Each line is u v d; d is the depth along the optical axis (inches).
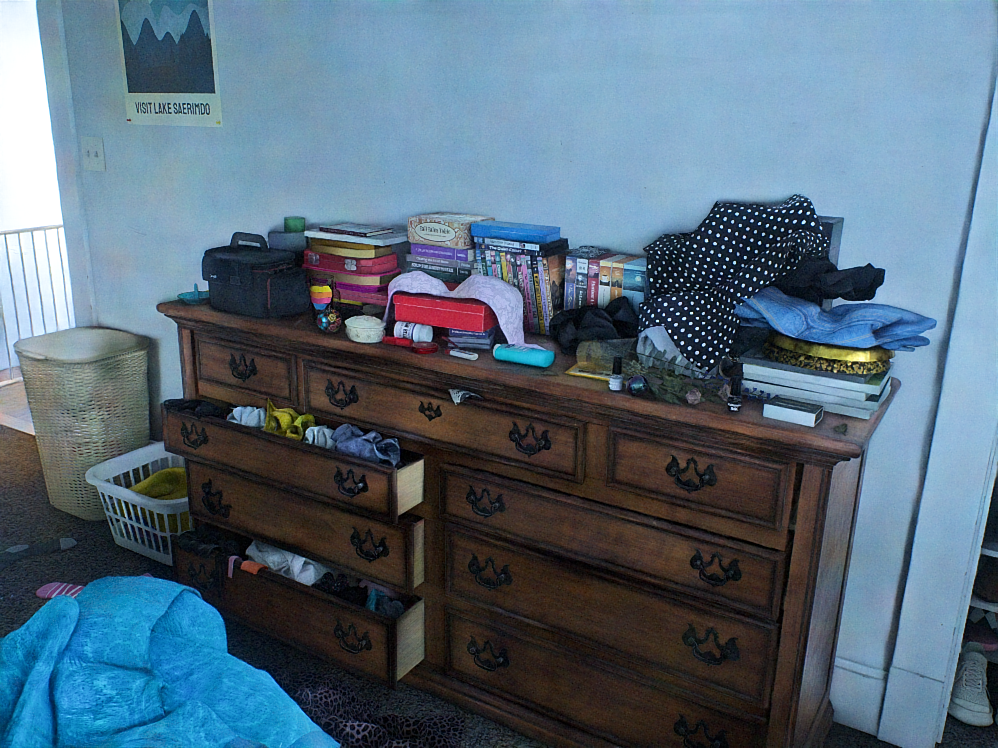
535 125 87.09
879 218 73.19
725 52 76.24
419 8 90.55
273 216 107.98
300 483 83.90
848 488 72.26
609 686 76.47
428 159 94.46
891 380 73.99
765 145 76.42
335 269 90.15
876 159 72.23
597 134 84.02
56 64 120.49
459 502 78.79
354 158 99.49
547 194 88.26
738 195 78.64
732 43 75.76
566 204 87.46
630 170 83.21
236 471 88.13
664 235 78.42
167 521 106.82
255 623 92.08
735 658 69.38
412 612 84.63
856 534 80.64
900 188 71.84
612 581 73.73
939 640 78.26
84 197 125.76
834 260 73.17
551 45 84.21
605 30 81.17
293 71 100.92
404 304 80.91
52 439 119.28
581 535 72.93
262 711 44.56
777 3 73.18
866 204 73.44
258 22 101.80
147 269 122.54
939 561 76.60
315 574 90.31
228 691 45.57
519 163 89.01
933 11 67.69
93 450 120.82
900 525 78.42
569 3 82.29
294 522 89.27
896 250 73.12
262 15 101.25
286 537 90.46
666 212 82.41
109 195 122.84
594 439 71.68
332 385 83.52
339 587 87.91
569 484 73.99
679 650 71.95
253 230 110.29
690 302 73.12
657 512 70.34
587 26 81.95
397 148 96.17
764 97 75.50
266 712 44.52
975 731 84.67
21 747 38.74
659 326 73.55
